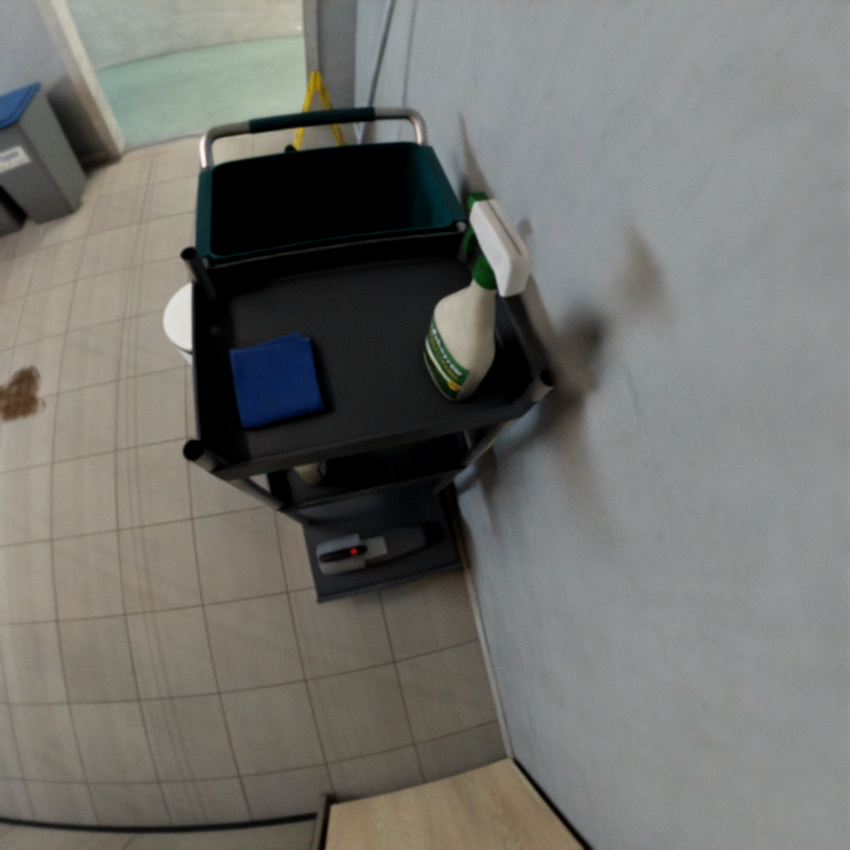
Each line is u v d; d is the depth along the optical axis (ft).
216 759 3.345
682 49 0.787
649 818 1.404
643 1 0.823
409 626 4.134
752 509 0.950
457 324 1.435
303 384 1.706
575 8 1.090
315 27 4.913
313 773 3.451
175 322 3.417
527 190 1.817
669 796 1.280
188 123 6.404
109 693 3.375
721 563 1.074
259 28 7.640
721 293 0.948
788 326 0.770
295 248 1.862
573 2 1.085
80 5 5.384
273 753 3.469
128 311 4.908
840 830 0.533
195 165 5.991
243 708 3.592
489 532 3.390
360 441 1.544
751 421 0.927
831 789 0.601
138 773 3.120
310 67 5.572
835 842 0.533
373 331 1.895
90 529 3.937
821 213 0.615
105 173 5.758
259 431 1.665
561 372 1.889
